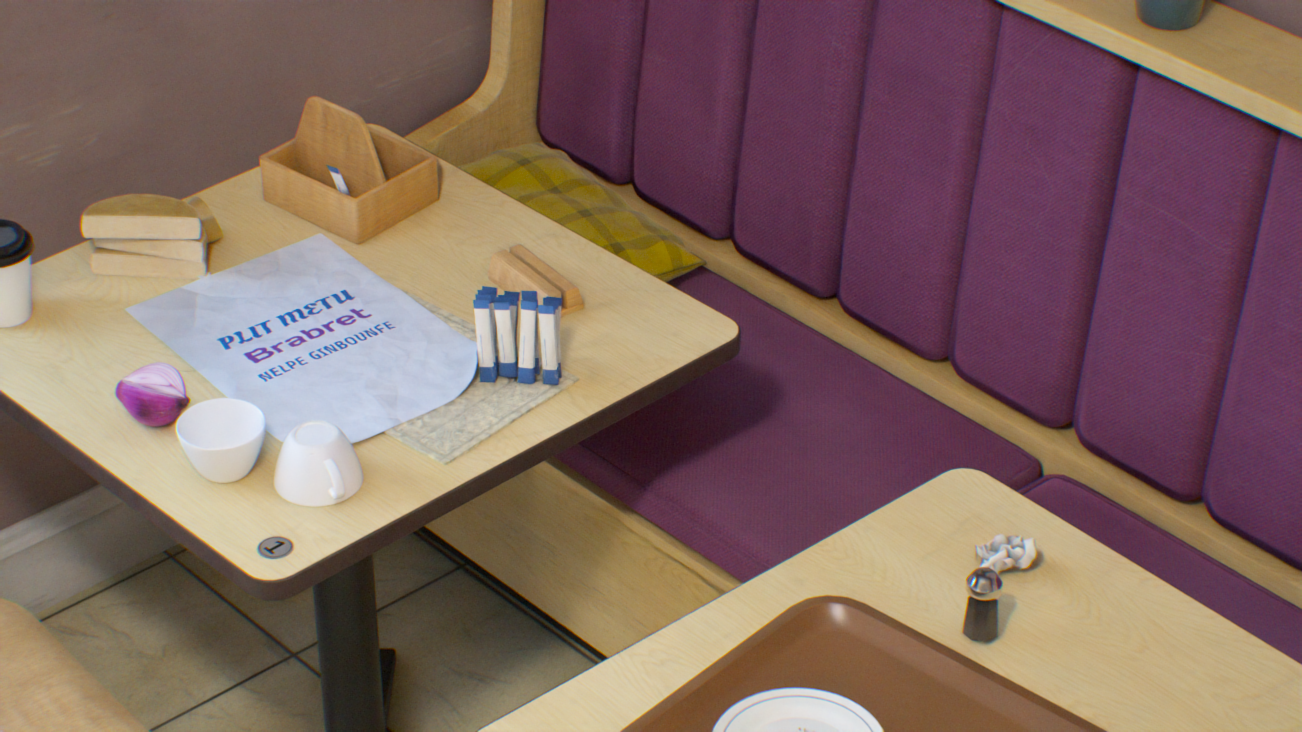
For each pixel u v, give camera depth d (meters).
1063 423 3.547
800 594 2.858
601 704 2.719
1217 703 2.717
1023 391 3.561
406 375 3.176
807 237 3.766
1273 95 3.087
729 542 3.419
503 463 3.047
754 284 3.885
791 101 3.726
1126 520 3.446
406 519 2.972
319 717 3.819
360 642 3.501
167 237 3.321
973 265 3.548
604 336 3.251
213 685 3.874
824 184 3.720
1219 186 3.224
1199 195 3.250
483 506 3.876
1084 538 2.934
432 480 3.021
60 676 3.205
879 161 3.627
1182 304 3.316
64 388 3.166
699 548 3.460
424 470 3.036
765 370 3.706
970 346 3.602
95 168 3.760
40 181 3.706
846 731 2.667
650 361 3.209
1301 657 3.222
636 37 3.937
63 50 3.640
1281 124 3.080
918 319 3.651
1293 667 2.761
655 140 3.940
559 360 3.157
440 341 3.233
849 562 2.902
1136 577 2.880
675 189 3.942
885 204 3.638
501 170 3.907
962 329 3.604
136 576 4.074
